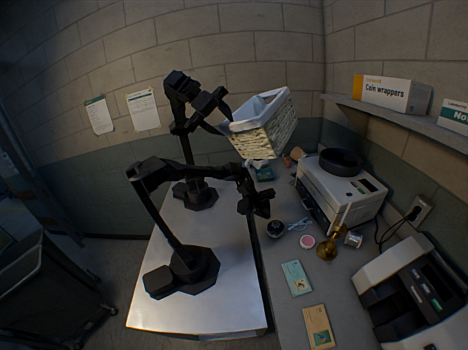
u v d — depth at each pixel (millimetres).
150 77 833
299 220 676
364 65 561
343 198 493
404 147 456
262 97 545
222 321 361
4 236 1073
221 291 450
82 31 558
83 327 587
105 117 907
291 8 675
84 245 1476
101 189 1224
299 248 555
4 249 1018
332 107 932
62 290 524
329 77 875
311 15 696
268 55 841
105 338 661
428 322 144
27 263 457
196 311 388
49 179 1083
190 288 452
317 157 762
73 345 492
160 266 483
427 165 357
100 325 740
